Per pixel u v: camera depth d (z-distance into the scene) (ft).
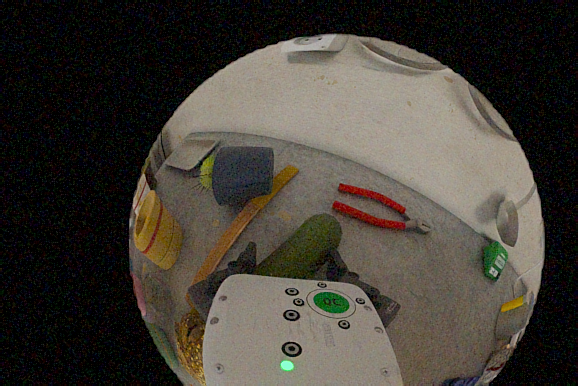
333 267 0.554
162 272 0.508
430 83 0.368
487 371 0.473
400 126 0.677
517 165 0.363
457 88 0.288
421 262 0.805
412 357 0.614
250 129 0.927
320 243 0.579
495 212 0.781
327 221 0.616
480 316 0.752
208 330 0.181
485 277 0.875
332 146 0.938
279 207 0.773
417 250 0.826
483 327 0.724
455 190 0.852
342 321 0.268
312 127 0.846
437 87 0.368
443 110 0.476
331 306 0.303
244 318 0.225
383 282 0.730
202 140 0.813
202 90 0.408
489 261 0.849
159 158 1.314
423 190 0.976
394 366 0.201
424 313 0.706
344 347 0.219
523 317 0.379
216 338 0.172
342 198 0.855
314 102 0.686
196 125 0.850
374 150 0.871
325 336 0.231
